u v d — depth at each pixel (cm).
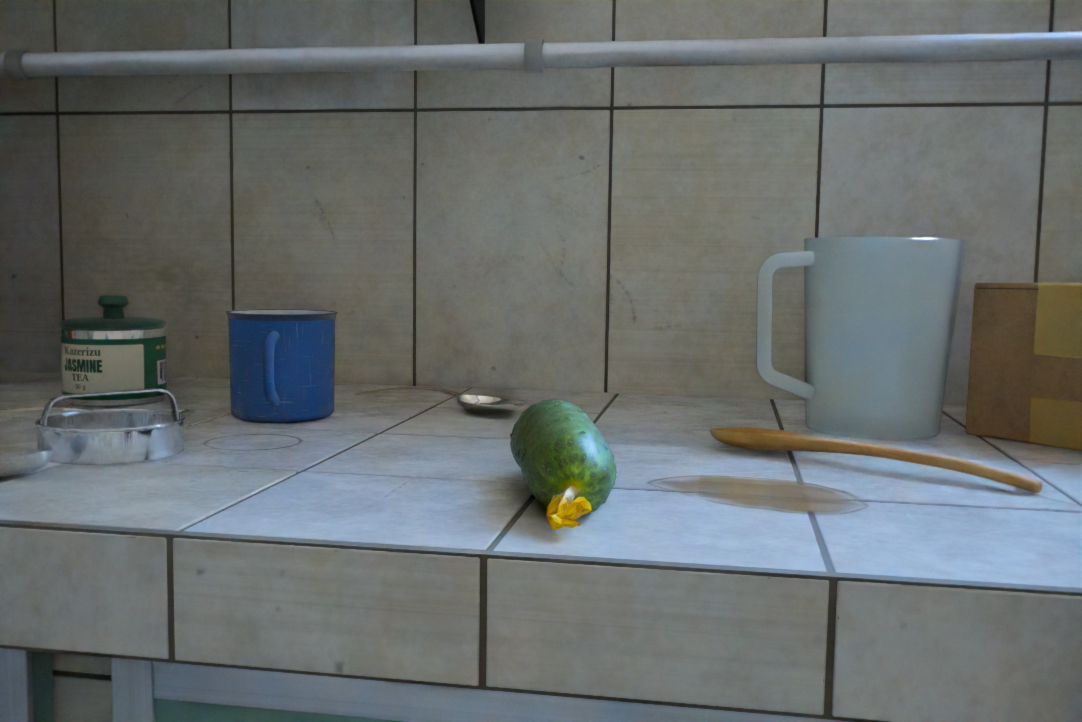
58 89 113.5
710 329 103.9
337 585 47.9
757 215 102.1
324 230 109.8
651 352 105.1
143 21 111.1
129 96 112.1
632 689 46.0
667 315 104.5
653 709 47.6
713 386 104.3
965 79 97.8
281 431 78.8
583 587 46.0
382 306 109.5
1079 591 42.6
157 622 49.7
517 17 104.3
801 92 100.4
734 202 102.3
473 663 47.1
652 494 59.6
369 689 49.9
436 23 105.7
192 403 93.2
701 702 45.5
